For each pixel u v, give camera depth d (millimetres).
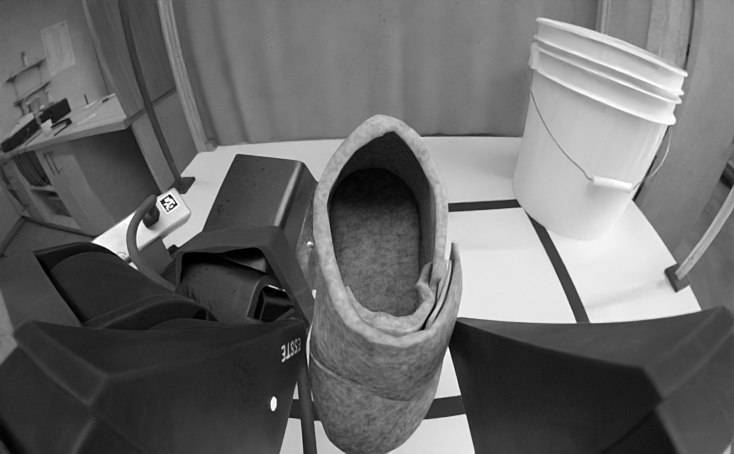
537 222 482
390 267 121
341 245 125
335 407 83
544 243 440
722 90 407
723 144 544
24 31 1268
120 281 55
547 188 439
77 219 1352
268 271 113
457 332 84
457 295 78
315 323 92
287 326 81
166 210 174
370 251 124
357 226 128
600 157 335
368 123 89
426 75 669
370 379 74
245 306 104
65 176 1102
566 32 303
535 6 529
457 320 87
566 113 357
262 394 53
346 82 692
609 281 349
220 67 660
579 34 279
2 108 1227
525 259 419
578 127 345
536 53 392
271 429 53
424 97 705
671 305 265
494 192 562
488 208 525
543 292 363
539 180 453
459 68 648
